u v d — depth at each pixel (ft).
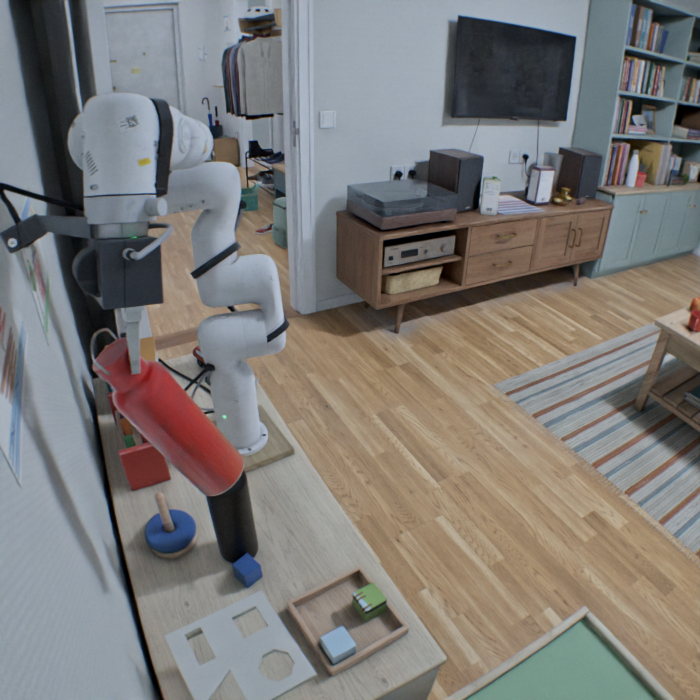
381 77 7.763
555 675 2.459
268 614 2.229
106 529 2.845
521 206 9.106
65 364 3.153
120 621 2.176
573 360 8.177
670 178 11.007
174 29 18.396
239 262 3.135
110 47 17.609
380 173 8.686
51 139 5.830
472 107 8.553
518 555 5.028
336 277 9.344
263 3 18.148
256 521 3.191
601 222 9.940
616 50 8.645
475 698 2.381
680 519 5.268
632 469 6.014
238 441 3.586
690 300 10.450
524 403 7.196
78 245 6.855
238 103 13.930
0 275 1.695
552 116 9.515
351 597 2.722
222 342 3.143
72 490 2.146
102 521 2.790
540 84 8.971
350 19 7.017
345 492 5.802
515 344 8.612
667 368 8.006
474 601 4.585
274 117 15.915
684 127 11.253
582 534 5.217
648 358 8.268
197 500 3.319
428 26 7.629
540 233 9.137
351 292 9.675
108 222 1.523
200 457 1.943
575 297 10.276
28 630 0.973
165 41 18.513
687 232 12.282
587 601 4.500
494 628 4.326
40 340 2.361
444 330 8.967
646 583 4.608
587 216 9.582
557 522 5.381
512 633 4.270
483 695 2.393
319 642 2.482
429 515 5.518
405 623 2.520
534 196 9.208
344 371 7.860
